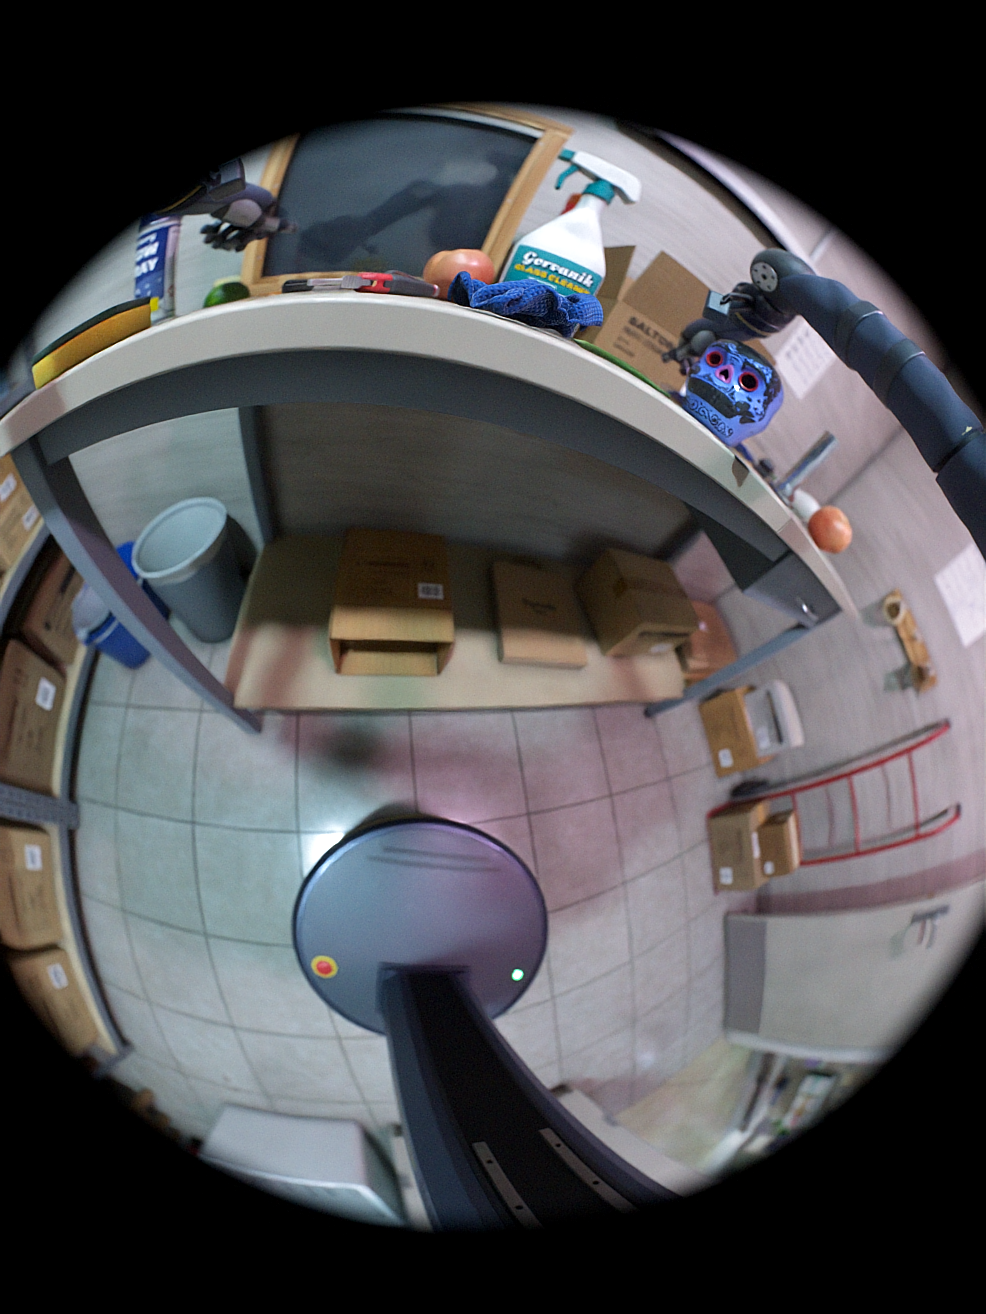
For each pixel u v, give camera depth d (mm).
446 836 566
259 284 136
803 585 373
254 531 776
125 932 288
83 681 482
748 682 1295
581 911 791
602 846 911
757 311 83
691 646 1179
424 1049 190
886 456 350
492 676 804
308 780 744
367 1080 339
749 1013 507
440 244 162
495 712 1008
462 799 857
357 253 151
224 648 798
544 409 165
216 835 581
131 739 563
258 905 543
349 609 573
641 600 832
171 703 665
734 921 826
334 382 127
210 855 550
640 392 117
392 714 902
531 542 1043
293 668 650
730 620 1401
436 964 438
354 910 448
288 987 452
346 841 506
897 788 445
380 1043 436
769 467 540
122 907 327
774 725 963
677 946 790
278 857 626
